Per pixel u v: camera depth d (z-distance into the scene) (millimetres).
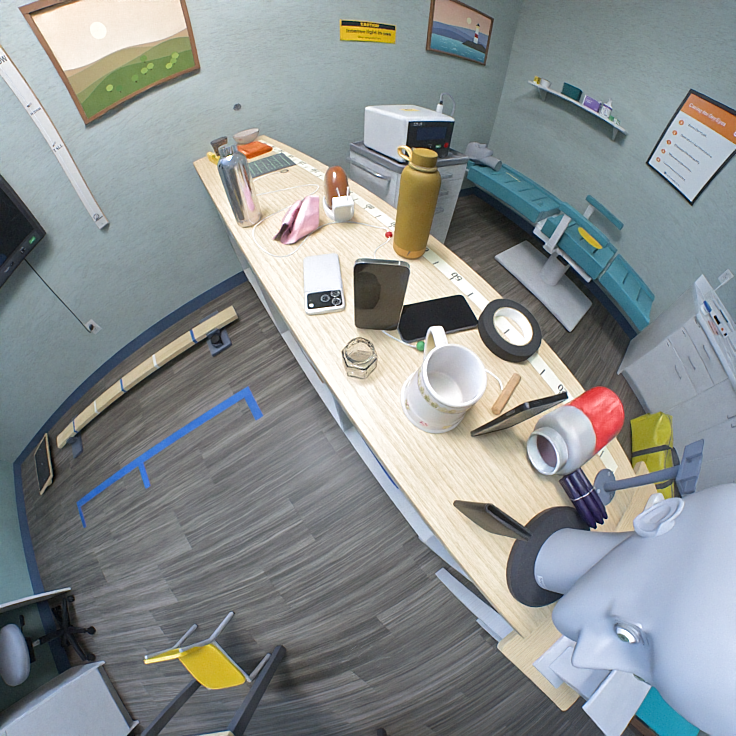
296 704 537
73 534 816
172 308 1452
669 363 923
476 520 284
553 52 576
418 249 484
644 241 1049
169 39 266
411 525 973
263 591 904
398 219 441
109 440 1171
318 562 990
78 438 1117
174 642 645
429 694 581
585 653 66
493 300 437
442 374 389
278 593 906
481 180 1484
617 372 1409
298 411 1308
